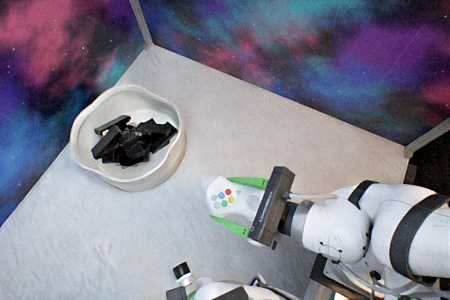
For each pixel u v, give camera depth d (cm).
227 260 74.2
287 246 75.6
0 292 71.4
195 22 83.7
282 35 72.5
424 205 33.2
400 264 31.8
